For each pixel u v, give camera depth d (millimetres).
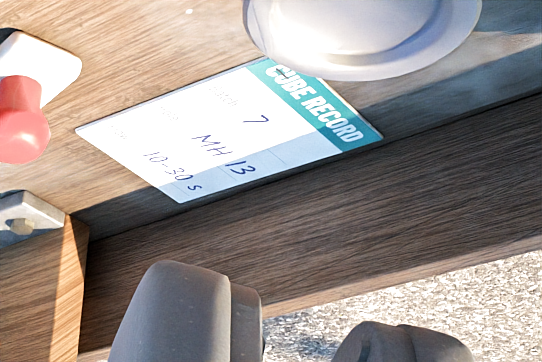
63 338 742
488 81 619
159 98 652
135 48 615
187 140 687
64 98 661
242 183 727
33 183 751
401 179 659
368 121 661
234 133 677
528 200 597
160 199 758
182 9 583
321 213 687
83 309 790
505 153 619
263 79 627
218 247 731
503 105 635
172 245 760
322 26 466
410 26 463
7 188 759
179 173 721
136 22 595
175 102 652
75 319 756
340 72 482
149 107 659
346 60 480
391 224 649
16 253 799
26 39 602
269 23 457
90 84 647
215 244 734
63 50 616
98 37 609
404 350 105
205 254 736
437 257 619
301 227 693
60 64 610
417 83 625
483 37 586
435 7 451
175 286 102
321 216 686
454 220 622
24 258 790
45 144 608
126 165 717
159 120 670
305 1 453
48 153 716
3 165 733
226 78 629
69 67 613
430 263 621
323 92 634
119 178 737
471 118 645
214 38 603
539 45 589
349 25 465
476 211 615
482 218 611
